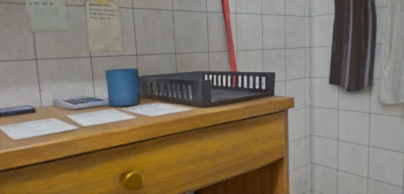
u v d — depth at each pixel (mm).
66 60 939
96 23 980
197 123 664
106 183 573
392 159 1369
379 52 1360
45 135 541
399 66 1269
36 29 884
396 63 1268
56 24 913
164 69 1134
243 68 1360
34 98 897
